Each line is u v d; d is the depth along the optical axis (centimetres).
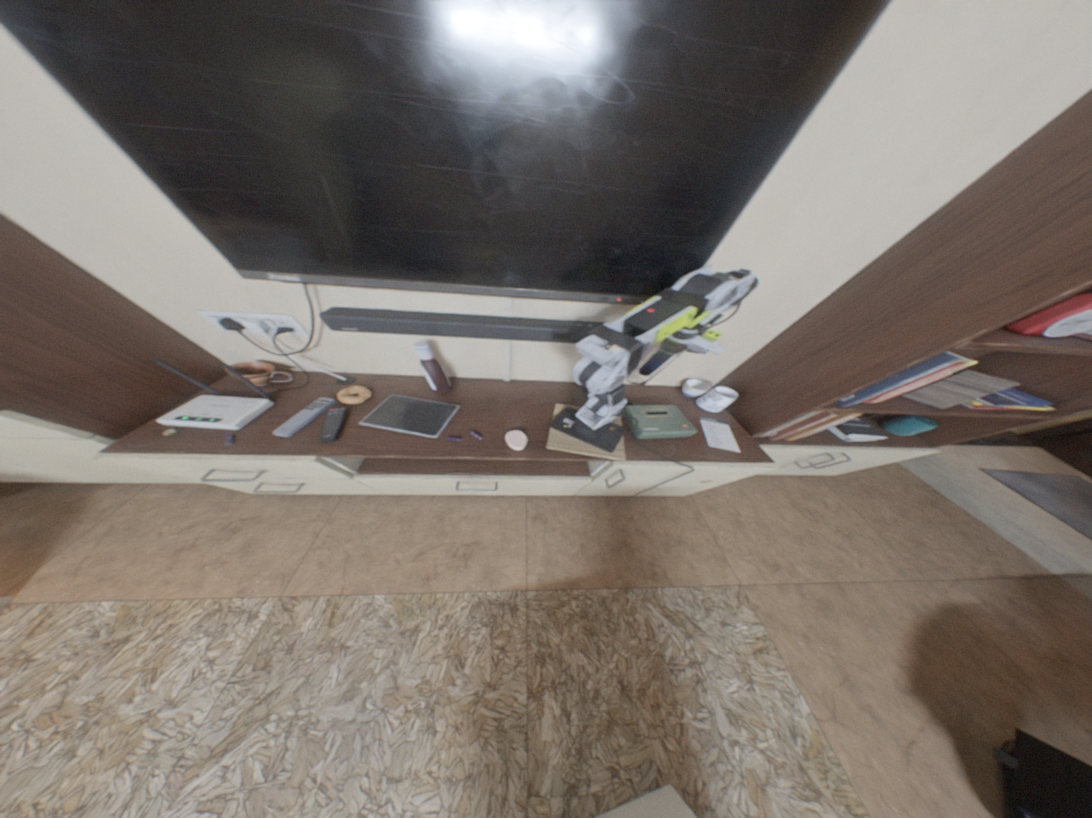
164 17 24.9
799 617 80.3
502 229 41.7
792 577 89.2
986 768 59.9
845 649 75.0
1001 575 95.2
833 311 61.0
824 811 53.9
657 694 65.2
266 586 76.3
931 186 43.6
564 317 67.5
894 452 90.2
